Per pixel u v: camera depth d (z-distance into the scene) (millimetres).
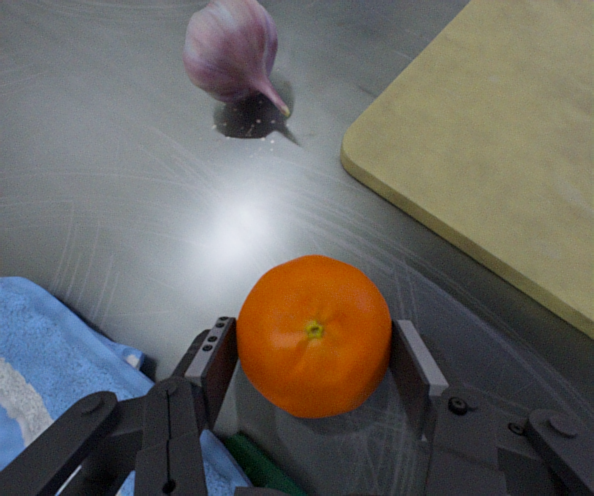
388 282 152
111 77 209
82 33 225
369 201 167
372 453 129
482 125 161
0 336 140
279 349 95
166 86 203
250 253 162
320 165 176
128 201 177
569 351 137
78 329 135
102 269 164
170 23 222
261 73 162
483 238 142
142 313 155
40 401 133
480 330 142
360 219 164
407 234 159
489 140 158
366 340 97
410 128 164
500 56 176
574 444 63
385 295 150
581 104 162
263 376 98
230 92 168
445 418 70
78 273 164
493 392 134
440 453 57
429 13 209
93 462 74
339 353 96
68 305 159
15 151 194
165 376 145
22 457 63
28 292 146
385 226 162
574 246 138
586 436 65
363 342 97
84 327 136
